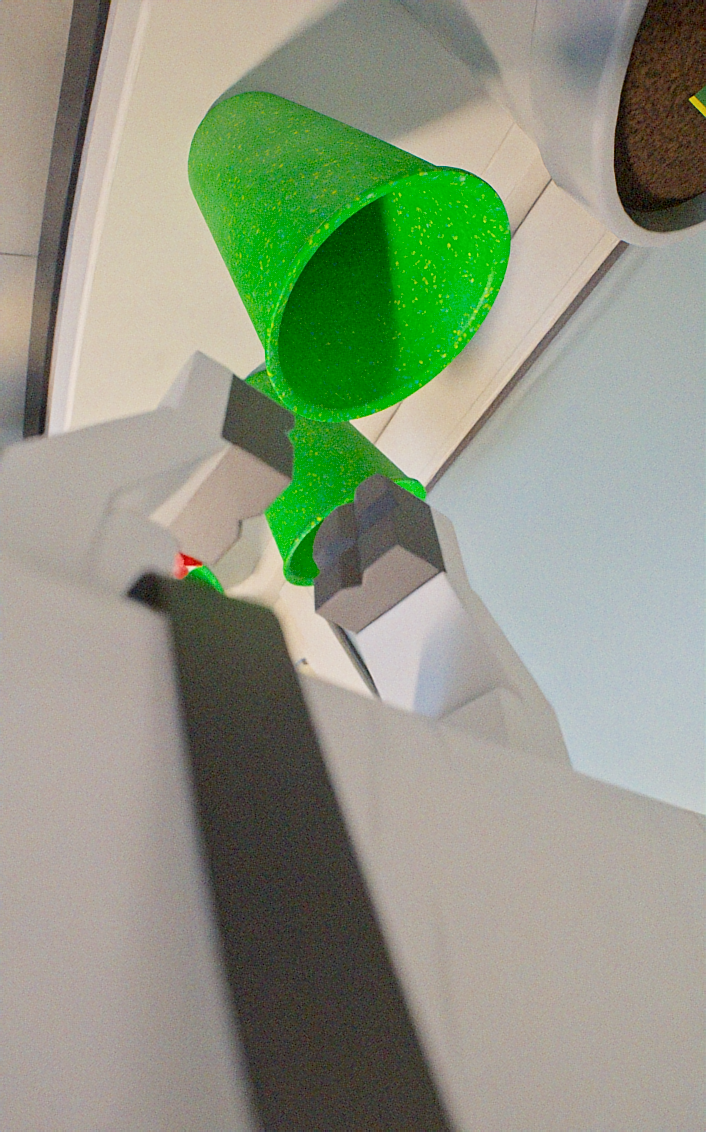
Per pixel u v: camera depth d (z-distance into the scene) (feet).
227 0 0.454
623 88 0.344
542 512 1.083
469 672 0.230
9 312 2.602
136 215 0.600
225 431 0.183
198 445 0.166
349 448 0.836
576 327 0.945
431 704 0.243
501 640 0.235
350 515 0.275
